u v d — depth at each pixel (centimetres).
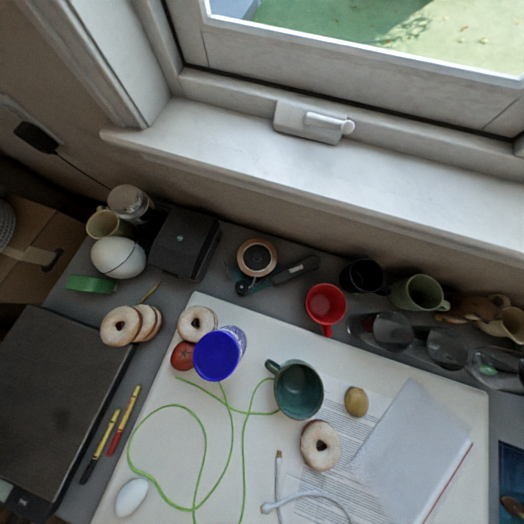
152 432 42.0
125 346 44.4
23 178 81.9
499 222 27.4
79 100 32.4
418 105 27.1
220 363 33.7
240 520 37.5
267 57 27.7
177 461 40.6
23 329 45.5
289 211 43.6
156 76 30.9
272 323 48.7
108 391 41.9
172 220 47.9
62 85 30.5
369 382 44.8
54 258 68.1
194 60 31.2
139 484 37.6
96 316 50.7
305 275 53.9
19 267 56.8
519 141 26.4
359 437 41.7
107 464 41.6
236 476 39.8
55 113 38.0
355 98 28.8
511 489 40.3
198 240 46.3
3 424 40.1
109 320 41.2
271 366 38.6
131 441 41.6
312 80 28.5
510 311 45.2
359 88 27.5
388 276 53.8
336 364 46.0
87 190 81.3
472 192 28.9
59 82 30.1
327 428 39.8
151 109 31.9
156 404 43.6
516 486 40.5
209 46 28.7
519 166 27.6
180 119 33.3
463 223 27.4
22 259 56.8
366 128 29.6
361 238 44.3
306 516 38.0
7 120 47.1
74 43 22.5
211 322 43.0
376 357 46.4
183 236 46.6
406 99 27.0
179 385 44.7
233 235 57.5
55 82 30.4
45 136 45.2
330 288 48.6
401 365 45.9
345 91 28.4
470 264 39.7
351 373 45.4
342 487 39.3
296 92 30.3
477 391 44.3
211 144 31.7
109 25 23.1
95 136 41.0
